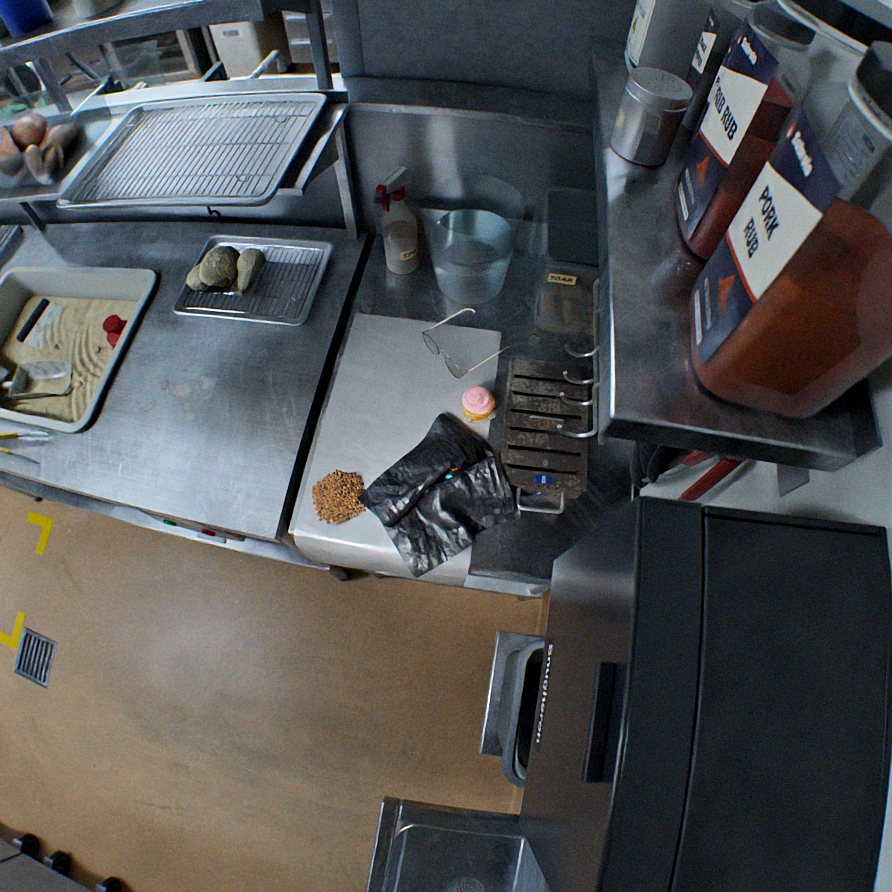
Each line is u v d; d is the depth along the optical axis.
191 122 0.824
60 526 1.741
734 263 0.316
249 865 1.265
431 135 0.907
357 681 1.552
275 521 0.872
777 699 0.259
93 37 0.512
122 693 1.491
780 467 0.470
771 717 0.254
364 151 0.964
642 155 0.454
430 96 0.857
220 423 0.952
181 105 0.832
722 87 0.341
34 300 1.226
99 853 1.223
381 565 0.912
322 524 0.870
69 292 1.202
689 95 0.416
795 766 0.239
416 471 0.877
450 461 0.864
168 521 0.988
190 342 1.033
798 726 0.250
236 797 1.367
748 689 0.263
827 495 0.388
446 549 0.849
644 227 0.449
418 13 0.761
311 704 1.515
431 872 0.748
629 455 0.929
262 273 1.086
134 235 1.184
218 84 0.908
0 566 1.655
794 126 0.236
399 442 0.936
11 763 1.324
